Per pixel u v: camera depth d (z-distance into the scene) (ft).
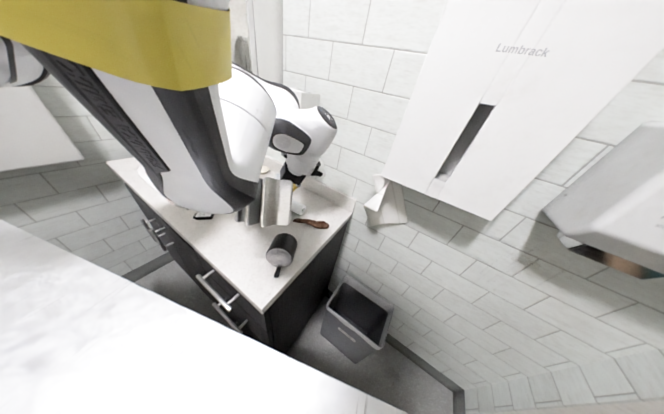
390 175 1.584
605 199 0.987
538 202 1.413
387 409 1.006
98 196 2.675
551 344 1.851
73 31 0.171
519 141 1.056
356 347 2.785
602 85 0.829
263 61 1.870
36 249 1.350
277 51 1.951
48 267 1.268
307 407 0.957
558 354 1.858
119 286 1.253
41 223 2.346
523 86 0.956
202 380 0.967
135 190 2.059
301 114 1.224
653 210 0.854
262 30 1.730
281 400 0.960
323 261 2.431
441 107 1.182
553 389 1.892
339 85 1.843
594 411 1.623
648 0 0.695
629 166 0.955
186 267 3.109
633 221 0.899
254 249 1.699
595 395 1.602
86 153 2.405
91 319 1.085
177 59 0.209
